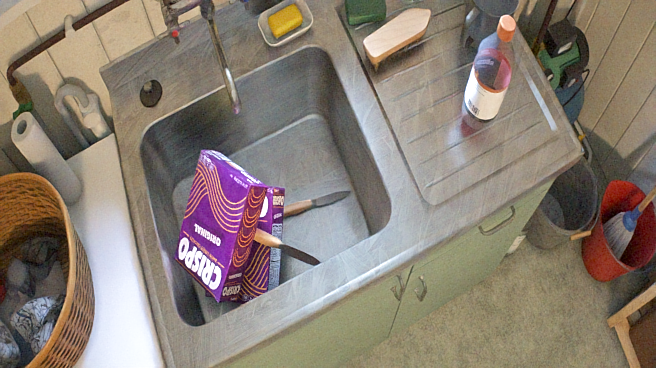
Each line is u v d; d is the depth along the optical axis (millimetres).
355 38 1200
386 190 1064
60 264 1055
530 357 1808
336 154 1341
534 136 1108
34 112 1037
